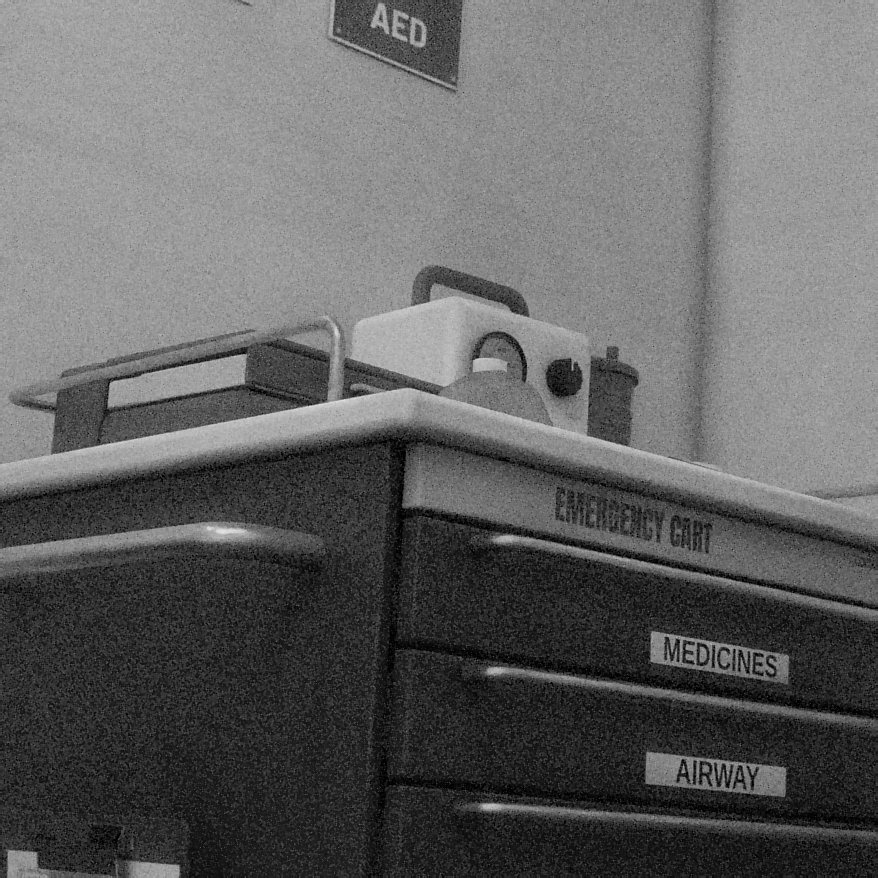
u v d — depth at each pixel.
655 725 1.360
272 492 1.322
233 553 1.234
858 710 1.538
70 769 1.443
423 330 1.771
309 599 1.271
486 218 2.141
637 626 1.358
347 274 1.991
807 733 1.479
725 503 1.423
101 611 1.451
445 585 1.235
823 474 2.211
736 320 2.349
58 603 1.498
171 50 1.865
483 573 1.259
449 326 1.747
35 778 1.476
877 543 1.552
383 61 2.058
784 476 2.252
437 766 1.214
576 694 1.308
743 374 2.325
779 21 2.386
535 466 1.302
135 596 1.421
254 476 1.340
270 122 1.941
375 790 1.200
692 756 1.383
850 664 1.526
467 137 2.133
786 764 1.457
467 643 1.243
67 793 1.440
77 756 1.439
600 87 2.297
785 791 1.453
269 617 1.299
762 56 2.396
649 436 2.292
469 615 1.247
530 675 1.229
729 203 2.392
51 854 1.351
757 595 1.398
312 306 1.954
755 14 2.417
